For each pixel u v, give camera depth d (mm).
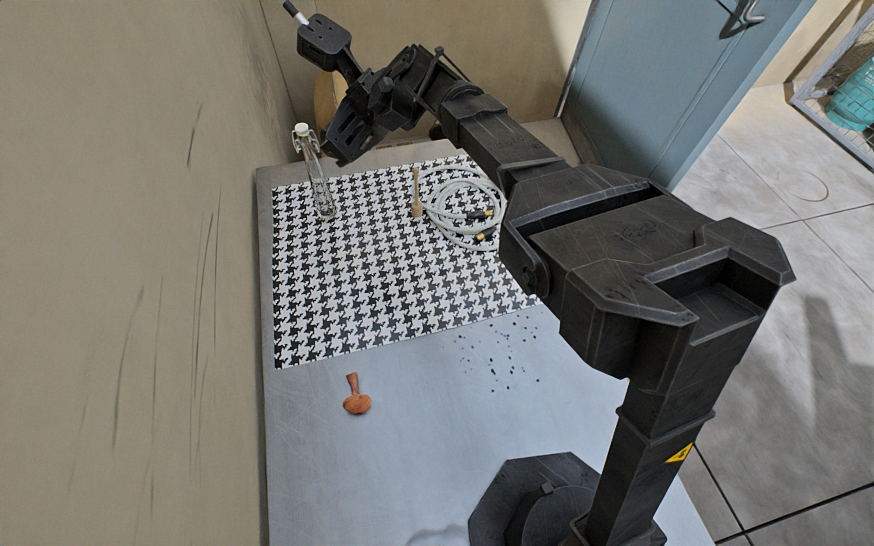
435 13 1628
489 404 544
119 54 376
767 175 2055
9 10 252
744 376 1458
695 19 1232
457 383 559
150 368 321
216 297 484
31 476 202
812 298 1652
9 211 221
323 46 414
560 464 496
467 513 473
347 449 508
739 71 1096
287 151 1350
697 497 1239
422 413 535
